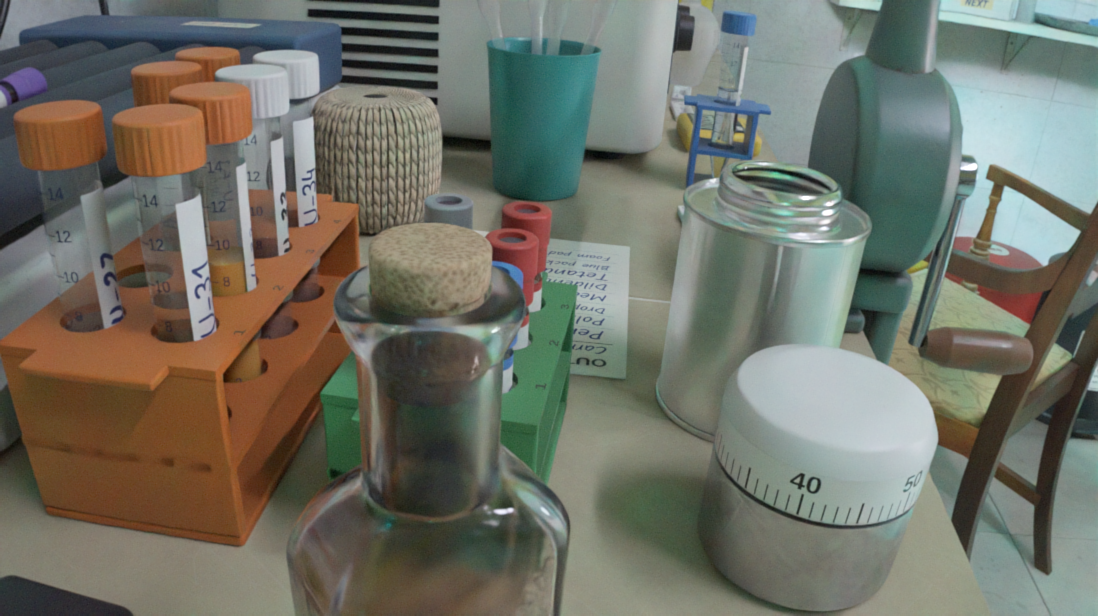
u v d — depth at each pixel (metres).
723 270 0.275
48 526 0.233
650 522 0.259
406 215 0.453
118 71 0.374
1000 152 1.994
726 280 0.276
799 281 0.268
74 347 0.211
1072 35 1.690
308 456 0.277
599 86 0.586
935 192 0.331
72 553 0.224
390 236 0.104
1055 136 1.956
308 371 0.318
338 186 0.437
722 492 0.231
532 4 0.565
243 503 0.246
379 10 0.577
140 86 0.245
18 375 0.213
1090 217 0.951
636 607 0.226
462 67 0.590
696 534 0.256
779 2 1.900
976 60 1.901
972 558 1.516
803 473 0.206
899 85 0.336
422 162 0.445
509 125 0.507
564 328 0.263
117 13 0.664
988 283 1.068
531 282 0.243
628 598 0.229
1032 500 1.479
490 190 0.543
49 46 0.452
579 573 0.237
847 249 0.268
